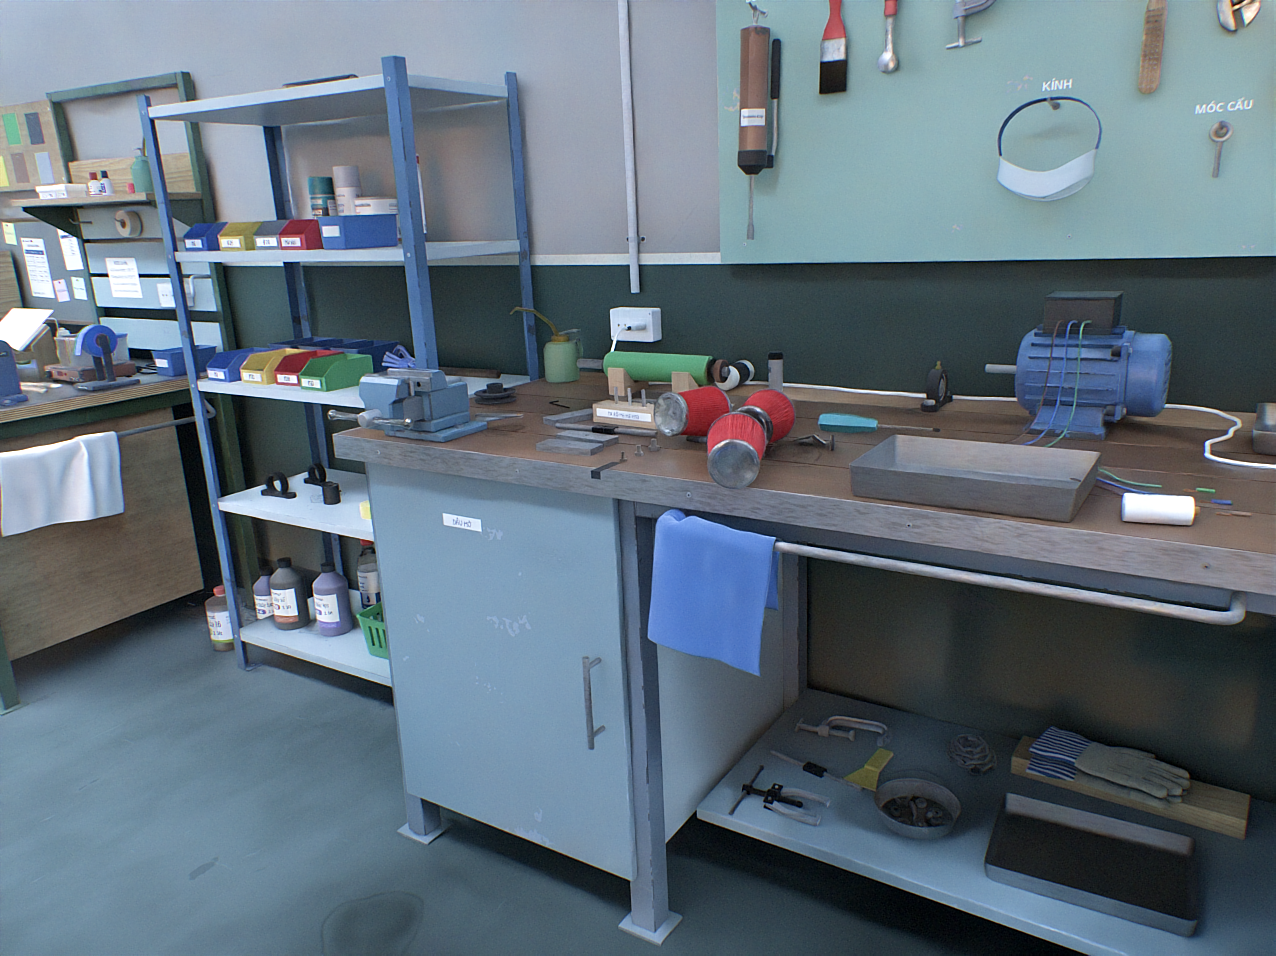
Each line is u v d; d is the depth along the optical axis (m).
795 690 2.220
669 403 1.588
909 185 1.858
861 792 1.856
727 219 2.078
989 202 1.790
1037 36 1.684
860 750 1.996
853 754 1.982
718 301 2.182
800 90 1.926
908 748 1.996
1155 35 1.581
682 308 2.236
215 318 3.191
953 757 1.921
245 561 3.277
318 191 2.565
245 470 3.316
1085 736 1.983
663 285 2.248
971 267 1.871
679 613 1.415
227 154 2.953
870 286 1.986
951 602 2.064
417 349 2.150
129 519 2.957
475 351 2.615
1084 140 1.685
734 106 2.007
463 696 1.843
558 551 1.619
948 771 1.912
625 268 2.292
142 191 2.940
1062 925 1.509
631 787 1.680
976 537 1.205
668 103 2.127
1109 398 1.538
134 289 3.315
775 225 2.023
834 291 2.030
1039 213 1.750
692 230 2.172
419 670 1.895
